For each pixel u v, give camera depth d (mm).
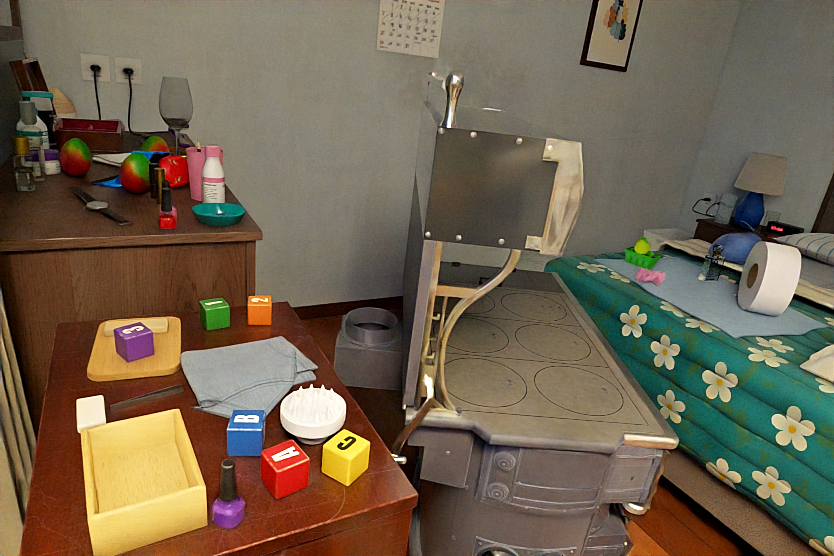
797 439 1259
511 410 988
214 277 998
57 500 531
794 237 2577
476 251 2893
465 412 965
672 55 3040
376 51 2226
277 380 753
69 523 508
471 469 1000
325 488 593
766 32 3038
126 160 1083
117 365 742
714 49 3187
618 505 1117
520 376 1107
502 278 862
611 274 1857
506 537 1021
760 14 3058
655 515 1608
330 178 2341
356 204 2448
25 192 1050
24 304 862
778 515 1306
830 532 1199
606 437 944
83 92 1799
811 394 1238
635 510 1029
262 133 2132
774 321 1611
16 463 671
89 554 480
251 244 1010
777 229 2948
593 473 962
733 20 3172
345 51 2165
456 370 1099
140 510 480
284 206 2289
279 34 2024
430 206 815
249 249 1012
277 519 545
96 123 1618
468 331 1274
